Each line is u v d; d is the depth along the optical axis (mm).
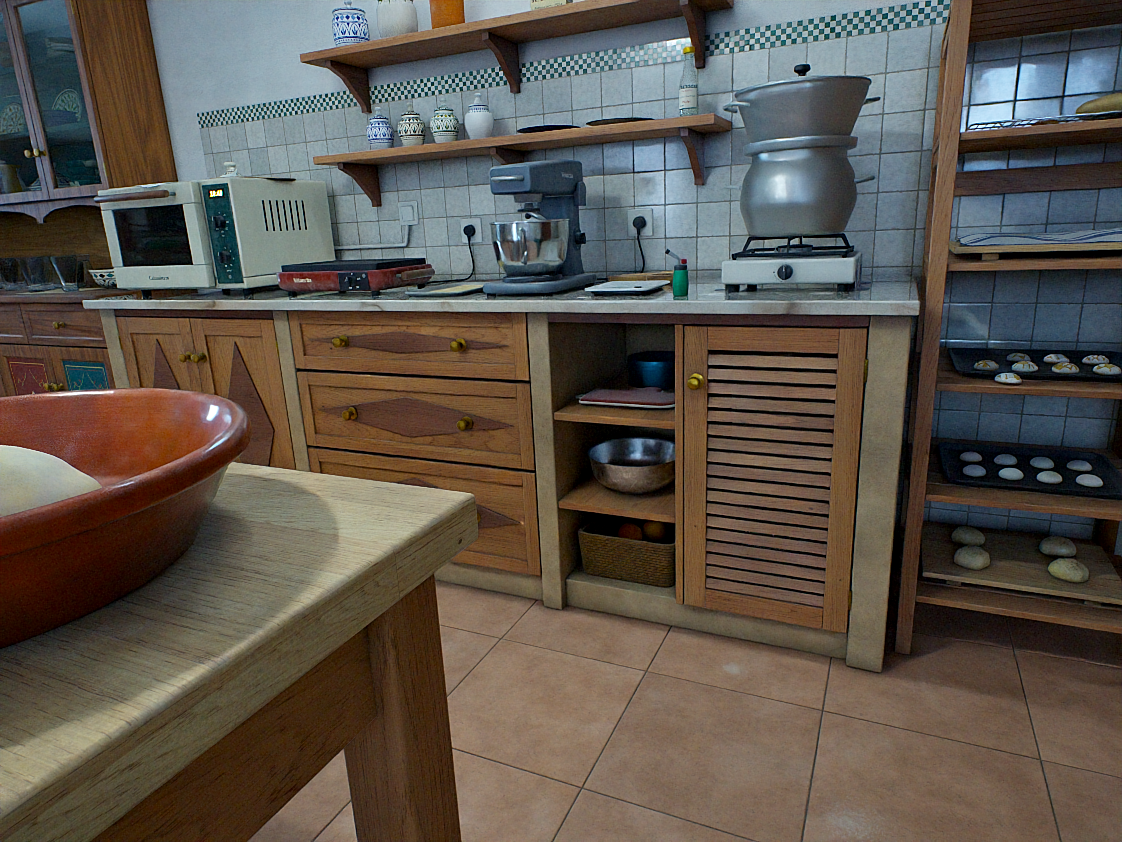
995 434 2005
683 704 1629
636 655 1820
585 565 2063
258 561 513
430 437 2095
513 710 1637
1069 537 1994
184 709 372
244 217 2327
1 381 3200
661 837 1282
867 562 1645
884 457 1570
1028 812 1297
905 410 2086
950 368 1732
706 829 1294
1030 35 1747
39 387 3101
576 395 2019
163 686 374
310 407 2253
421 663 628
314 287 2196
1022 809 1304
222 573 497
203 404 631
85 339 2871
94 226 3338
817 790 1370
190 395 647
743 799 1357
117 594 459
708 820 1313
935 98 1860
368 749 631
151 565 476
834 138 1607
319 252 2638
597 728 1566
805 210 1643
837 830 1279
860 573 1659
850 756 1450
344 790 1426
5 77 2893
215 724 391
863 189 1984
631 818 1326
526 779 1432
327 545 534
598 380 2174
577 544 2115
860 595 1672
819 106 1582
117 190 2438
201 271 2371
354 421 2202
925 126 1885
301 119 2707
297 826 1345
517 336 1877
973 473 1738
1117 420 1869
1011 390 1532
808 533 1695
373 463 2204
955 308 1965
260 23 2675
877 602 1660
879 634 1678
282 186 2460
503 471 2008
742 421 1688
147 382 2567
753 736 1518
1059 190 1782
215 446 482
